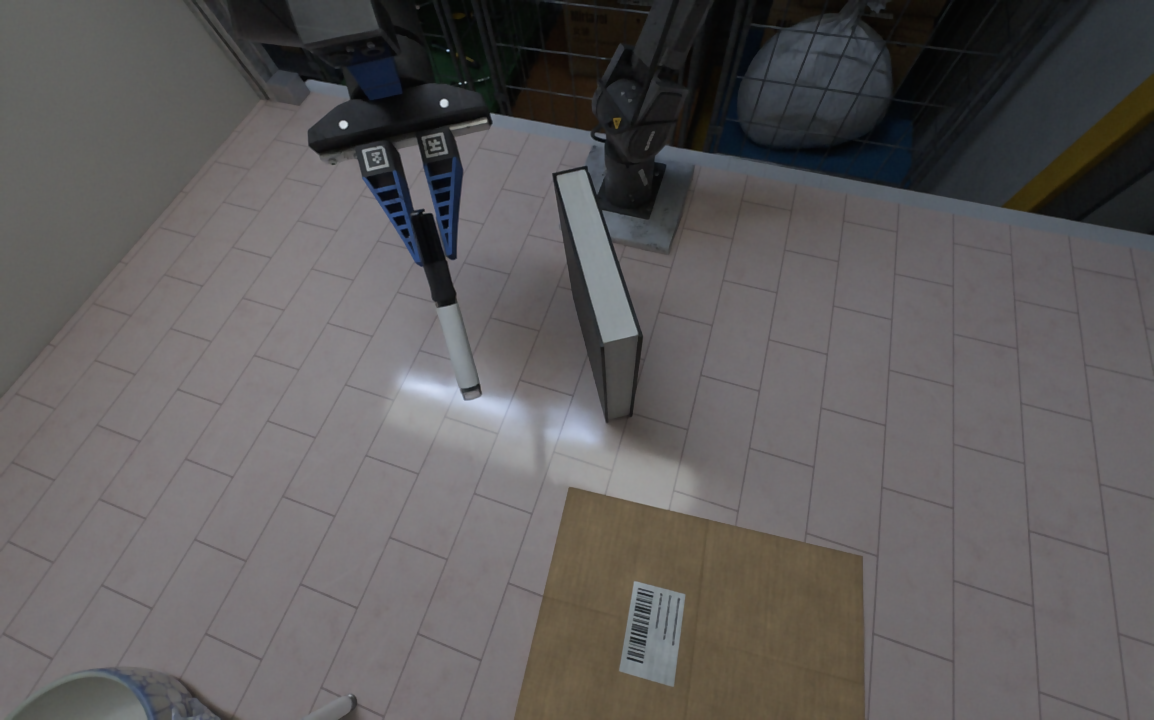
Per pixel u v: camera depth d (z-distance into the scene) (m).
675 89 0.463
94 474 0.521
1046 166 1.044
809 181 0.643
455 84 1.872
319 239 0.646
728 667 0.409
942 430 0.488
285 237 0.651
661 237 0.598
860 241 0.593
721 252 0.598
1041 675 0.397
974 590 0.425
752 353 0.537
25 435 0.546
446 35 1.518
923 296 0.555
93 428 0.545
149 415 0.547
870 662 0.407
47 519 0.502
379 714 0.412
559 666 0.416
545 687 0.410
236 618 0.451
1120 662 0.397
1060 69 1.077
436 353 0.560
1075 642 0.405
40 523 0.501
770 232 0.607
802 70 1.377
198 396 0.554
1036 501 0.454
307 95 0.778
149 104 0.635
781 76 1.408
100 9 0.563
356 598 0.452
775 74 1.414
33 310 0.576
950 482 0.466
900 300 0.554
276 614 0.450
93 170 0.597
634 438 0.503
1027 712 0.387
